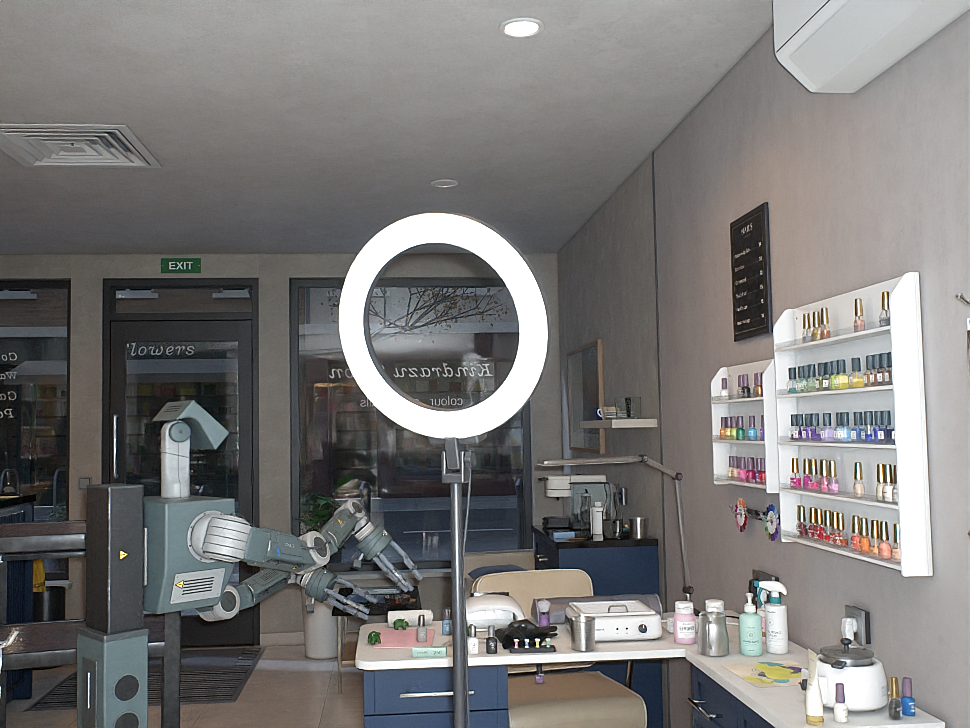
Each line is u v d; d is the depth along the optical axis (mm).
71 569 6109
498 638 2789
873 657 2292
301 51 2984
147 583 2335
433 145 3999
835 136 2454
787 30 2264
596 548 4065
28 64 3046
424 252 6409
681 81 3305
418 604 5216
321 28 2817
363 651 2703
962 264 1916
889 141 2190
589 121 3721
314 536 2573
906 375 2053
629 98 3467
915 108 2080
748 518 3087
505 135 3880
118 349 6242
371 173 4417
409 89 3335
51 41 2872
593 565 4059
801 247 2665
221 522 2265
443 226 1455
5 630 3523
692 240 3622
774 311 2858
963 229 1912
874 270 2265
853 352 2349
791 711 2066
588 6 2701
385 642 2798
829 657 2090
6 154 4011
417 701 2608
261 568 6219
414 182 4591
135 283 6273
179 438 2428
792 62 2304
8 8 2644
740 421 3048
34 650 3183
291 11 2699
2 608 3608
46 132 3729
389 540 2862
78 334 6205
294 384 6397
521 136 3897
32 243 5870
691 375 3654
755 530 3029
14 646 3249
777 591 2606
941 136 1983
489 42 2941
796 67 2308
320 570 2993
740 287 3096
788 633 2785
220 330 6310
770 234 2881
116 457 6143
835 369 2375
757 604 3019
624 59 3097
